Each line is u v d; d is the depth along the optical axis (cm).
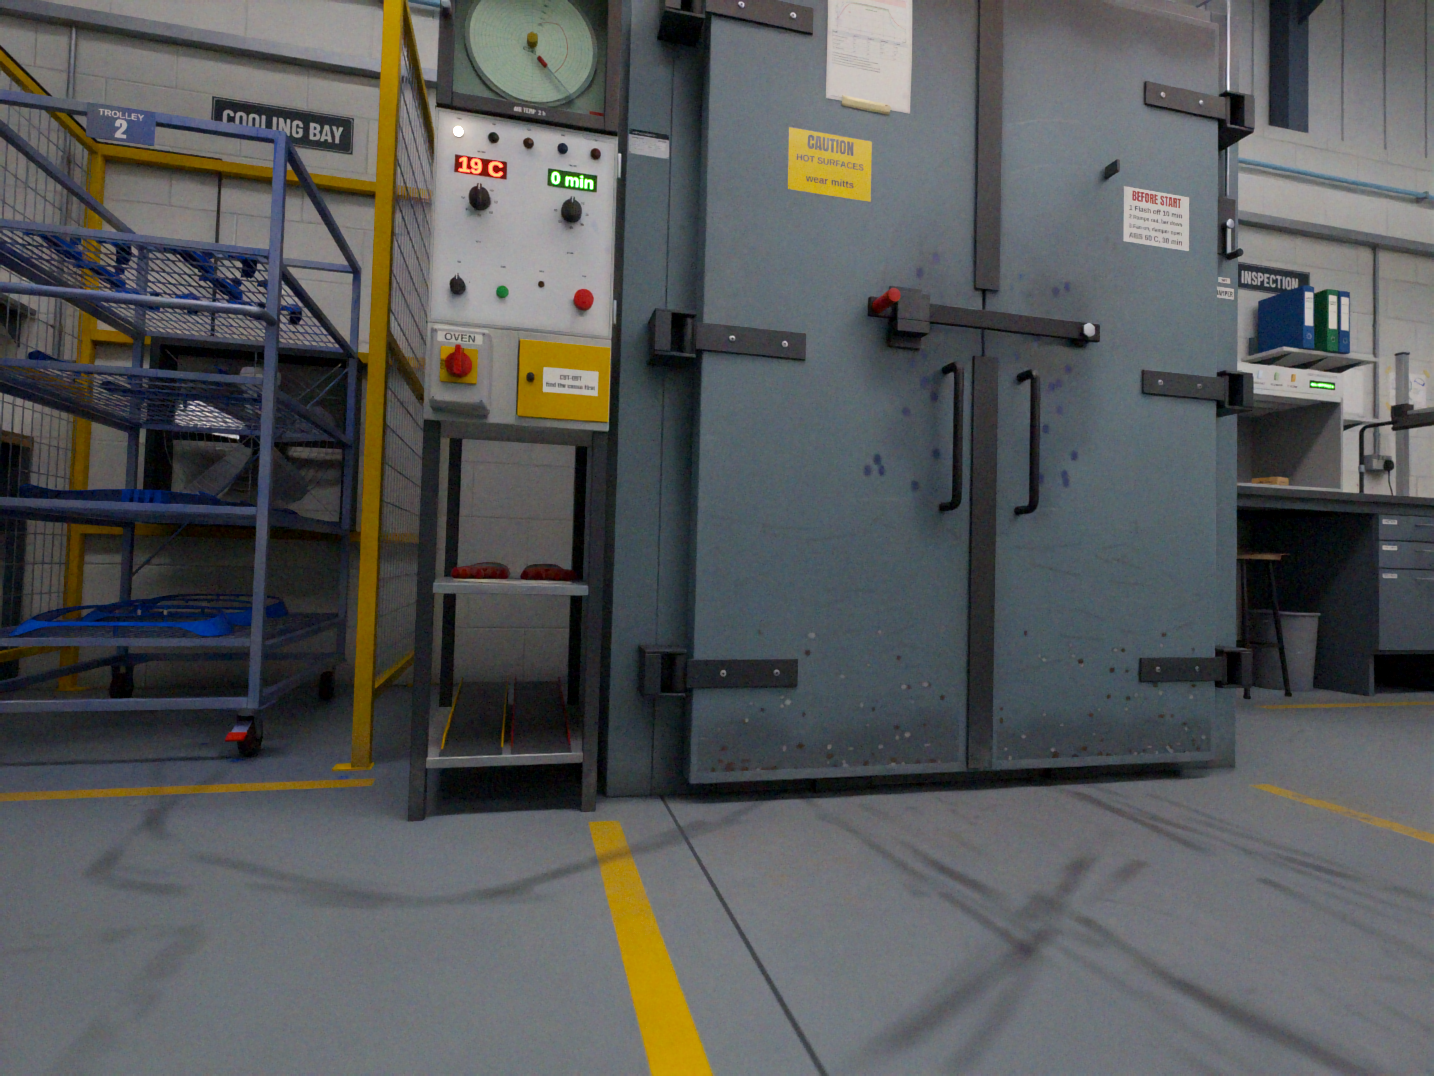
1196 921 115.0
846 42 175.9
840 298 174.2
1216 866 137.1
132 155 283.2
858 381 174.7
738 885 123.4
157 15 290.8
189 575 288.7
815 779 175.6
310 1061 77.9
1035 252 187.2
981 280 182.4
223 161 290.6
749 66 170.2
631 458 170.3
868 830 150.9
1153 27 197.7
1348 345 395.5
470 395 144.4
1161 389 194.7
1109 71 194.0
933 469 178.9
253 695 187.1
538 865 129.2
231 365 294.0
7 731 211.8
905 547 176.6
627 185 171.6
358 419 296.2
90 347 278.8
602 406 158.4
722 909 114.7
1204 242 200.0
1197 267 199.2
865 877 128.0
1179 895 124.2
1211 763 207.1
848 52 176.0
